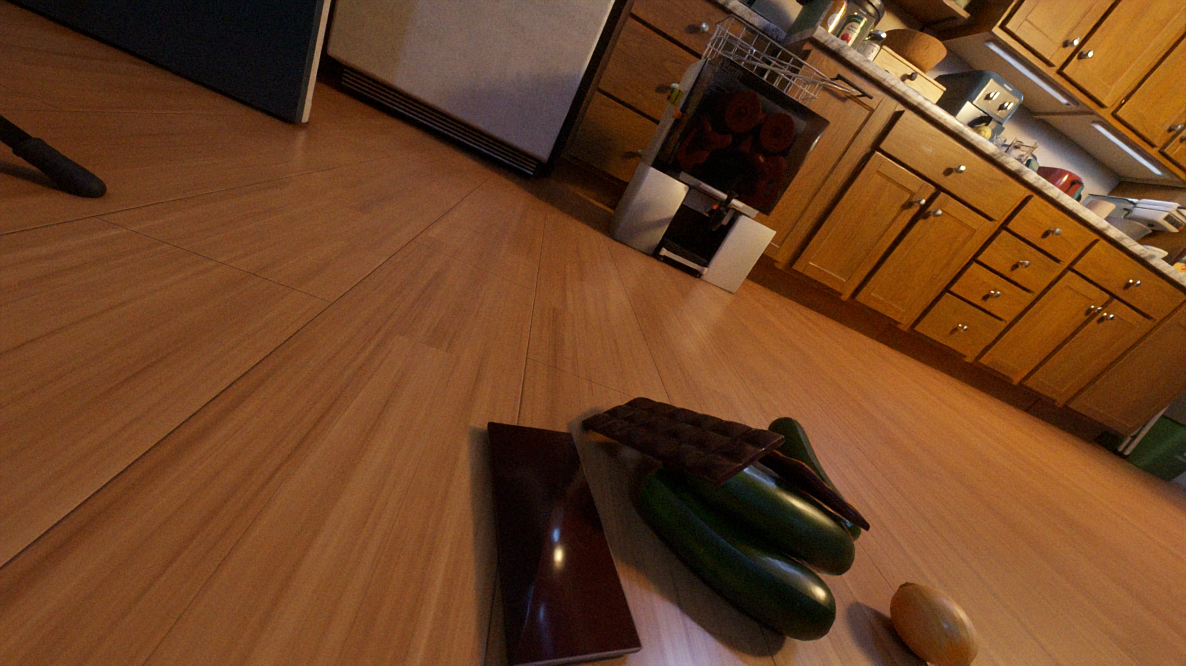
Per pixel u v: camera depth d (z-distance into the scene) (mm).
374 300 404
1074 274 1861
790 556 291
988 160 1644
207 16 699
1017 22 1692
